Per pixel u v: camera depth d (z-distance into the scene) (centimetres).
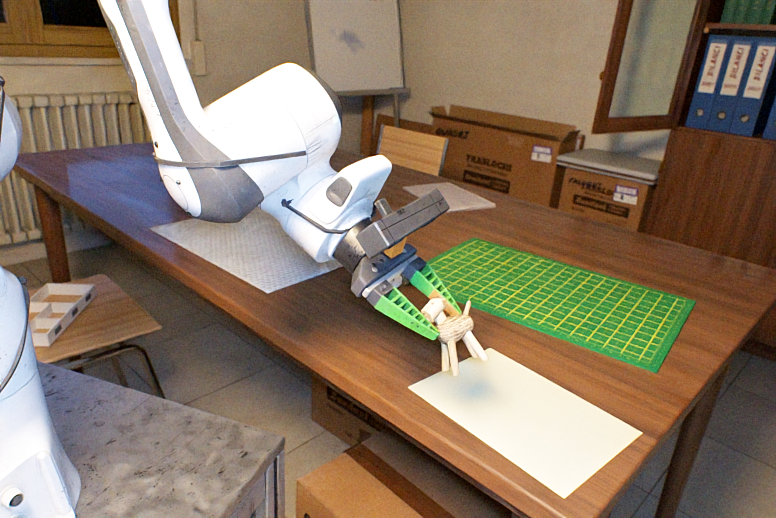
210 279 98.8
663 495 140.9
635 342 87.3
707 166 228.7
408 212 55.0
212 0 303.3
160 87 44.4
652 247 128.7
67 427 63.8
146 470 58.6
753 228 222.9
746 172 220.1
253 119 49.4
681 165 235.2
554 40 301.7
